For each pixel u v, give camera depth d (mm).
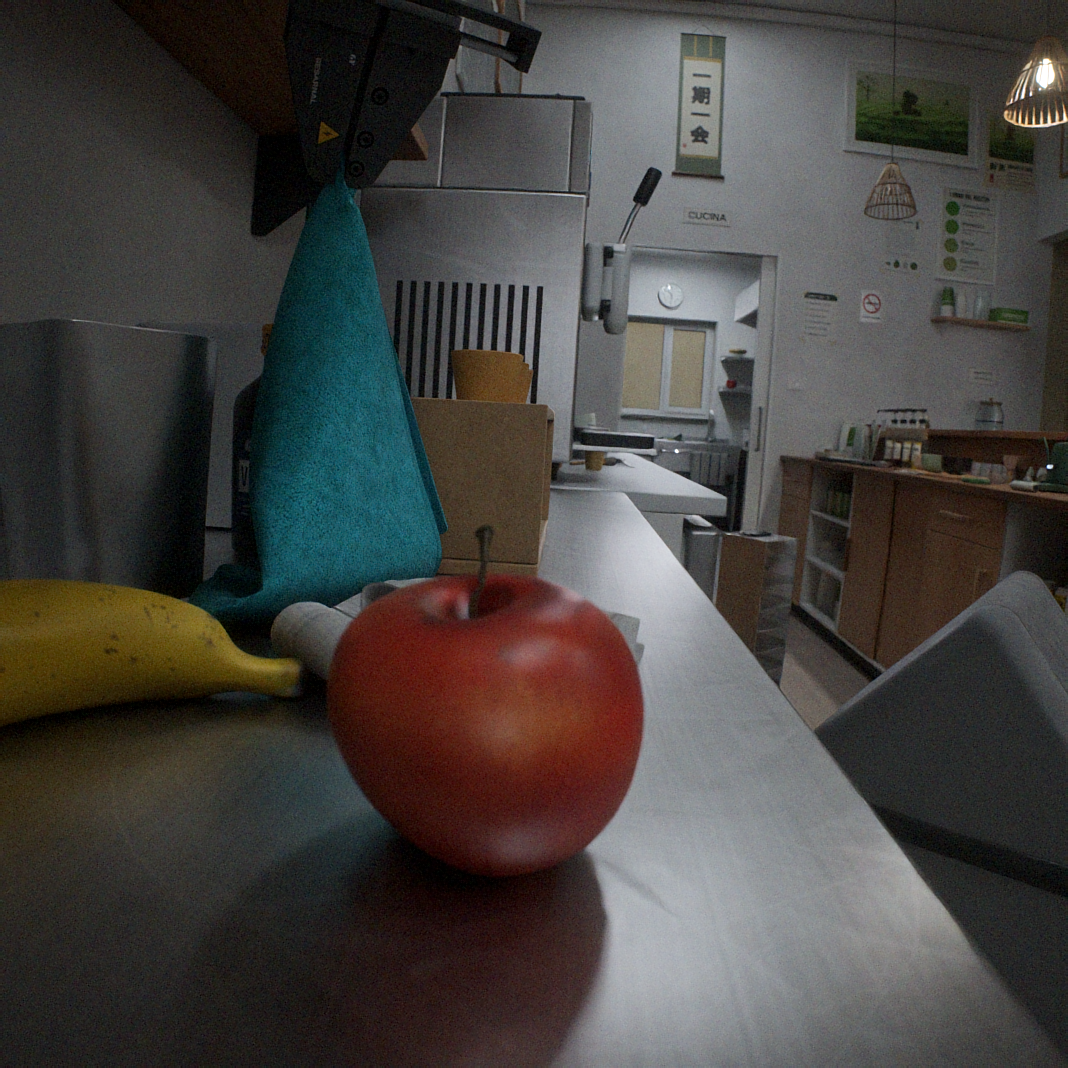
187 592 317
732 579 1841
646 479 1330
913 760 668
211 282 778
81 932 108
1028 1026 97
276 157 847
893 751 681
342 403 314
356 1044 93
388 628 132
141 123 604
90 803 148
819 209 4124
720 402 7933
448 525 412
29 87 462
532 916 126
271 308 952
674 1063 93
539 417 403
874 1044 95
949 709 644
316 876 133
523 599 144
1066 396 4170
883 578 2883
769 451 4316
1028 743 594
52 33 476
